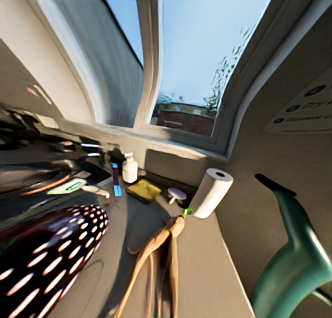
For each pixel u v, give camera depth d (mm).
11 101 749
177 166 493
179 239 241
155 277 195
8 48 603
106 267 198
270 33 380
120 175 507
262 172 370
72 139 753
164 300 186
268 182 291
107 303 181
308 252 233
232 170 413
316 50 286
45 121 706
